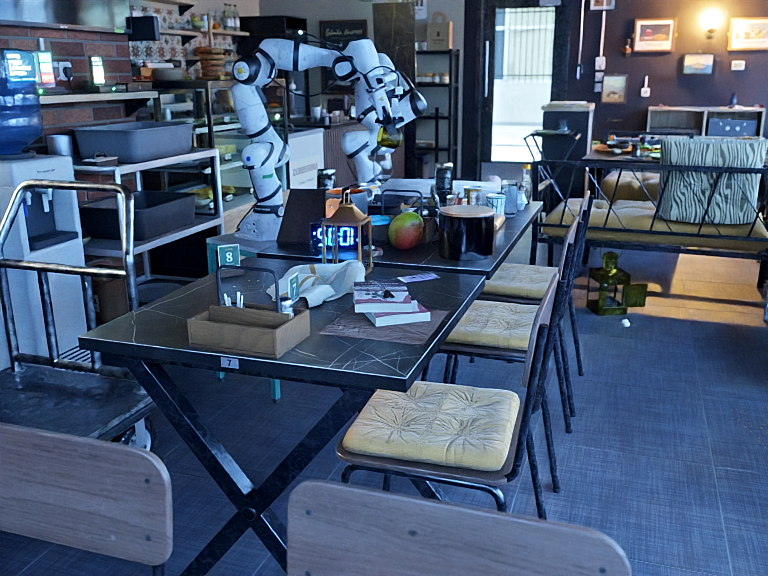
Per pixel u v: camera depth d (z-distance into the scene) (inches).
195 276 162.18
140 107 150.34
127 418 88.34
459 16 323.67
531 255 171.71
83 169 117.83
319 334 63.15
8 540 83.69
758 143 146.54
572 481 94.51
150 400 92.68
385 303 65.86
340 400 57.96
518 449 61.11
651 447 102.84
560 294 70.09
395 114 114.08
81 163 131.08
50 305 96.34
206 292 75.52
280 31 326.21
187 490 93.25
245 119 113.79
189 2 284.67
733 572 77.32
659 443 103.92
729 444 103.52
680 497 90.83
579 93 316.17
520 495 91.49
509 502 90.03
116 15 142.77
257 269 59.52
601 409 114.43
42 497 40.22
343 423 58.45
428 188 161.26
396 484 94.15
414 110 120.59
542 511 78.26
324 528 34.76
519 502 90.02
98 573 77.99
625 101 310.12
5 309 98.56
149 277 160.55
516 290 110.89
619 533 83.89
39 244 109.49
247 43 332.78
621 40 305.38
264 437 106.56
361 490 33.87
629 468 97.49
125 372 94.46
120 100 150.18
